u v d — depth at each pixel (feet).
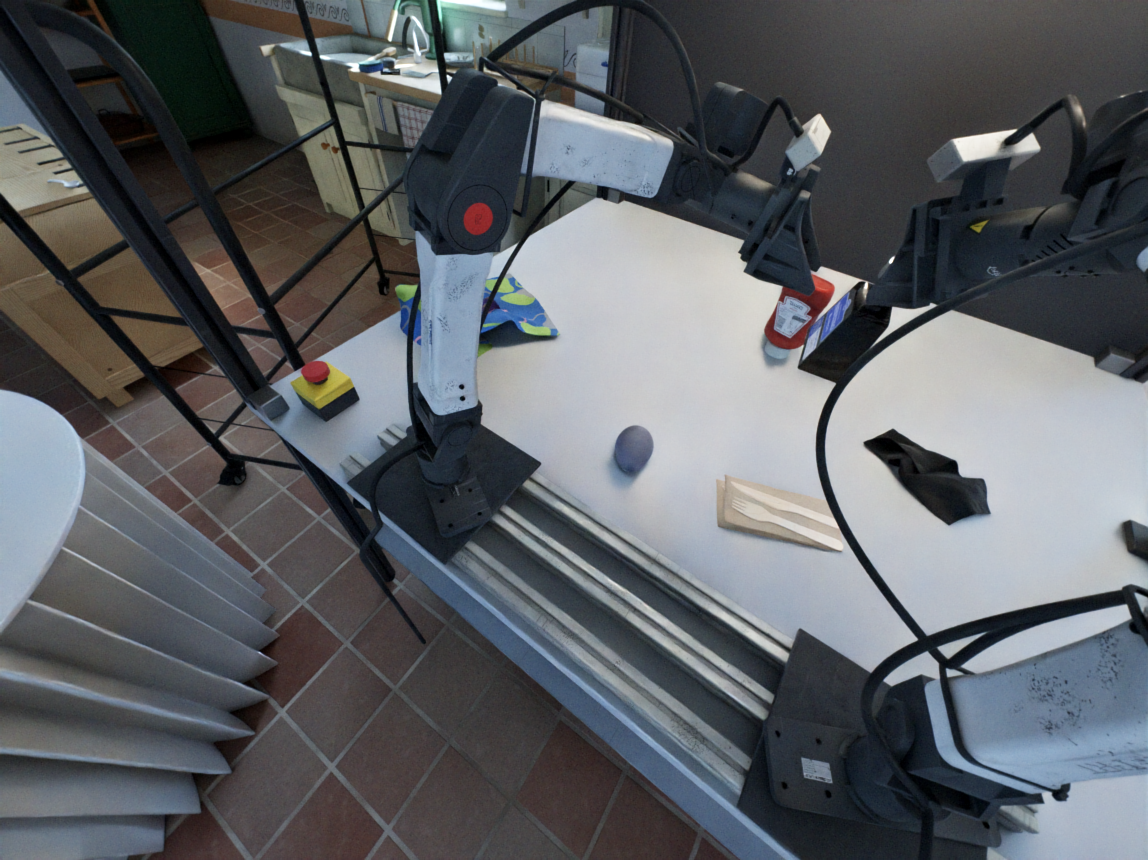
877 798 1.267
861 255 3.555
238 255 2.802
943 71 2.722
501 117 1.070
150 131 10.979
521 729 3.700
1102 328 2.981
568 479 2.253
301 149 11.880
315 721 3.678
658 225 4.160
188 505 4.928
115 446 5.402
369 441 2.361
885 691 1.576
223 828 3.239
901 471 2.323
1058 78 2.486
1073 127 1.084
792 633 1.806
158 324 5.732
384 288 7.564
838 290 3.538
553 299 3.295
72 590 2.335
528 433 2.441
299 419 2.441
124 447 5.397
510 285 3.388
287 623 4.165
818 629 1.820
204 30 10.662
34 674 2.057
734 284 3.534
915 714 1.159
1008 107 2.655
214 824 3.248
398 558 3.844
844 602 1.898
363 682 3.876
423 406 1.792
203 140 12.140
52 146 5.444
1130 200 0.928
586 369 2.803
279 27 9.620
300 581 4.425
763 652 1.692
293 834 3.230
